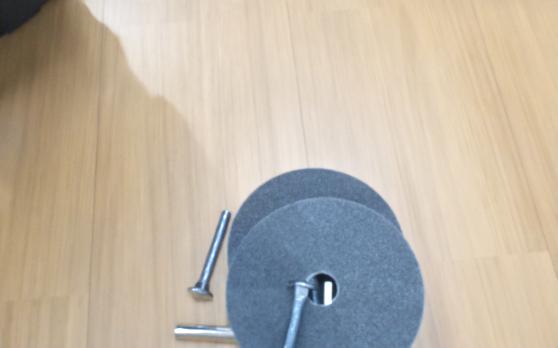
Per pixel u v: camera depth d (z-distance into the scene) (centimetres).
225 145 46.2
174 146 46.2
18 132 46.9
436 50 50.0
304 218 40.1
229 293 38.8
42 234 43.1
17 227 43.3
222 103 47.9
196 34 51.1
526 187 44.3
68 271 41.8
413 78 48.8
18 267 42.0
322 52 50.1
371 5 52.3
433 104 47.6
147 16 52.0
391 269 37.3
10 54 50.4
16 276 41.7
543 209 43.5
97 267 41.9
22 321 40.3
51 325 40.1
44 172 45.3
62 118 47.4
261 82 48.8
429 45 50.3
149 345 39.5
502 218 43.2
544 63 49.3
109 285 41.3
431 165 45.2
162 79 49.0
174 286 41.2
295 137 46.4
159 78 49.1
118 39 50.9
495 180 44.6
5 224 43.4
